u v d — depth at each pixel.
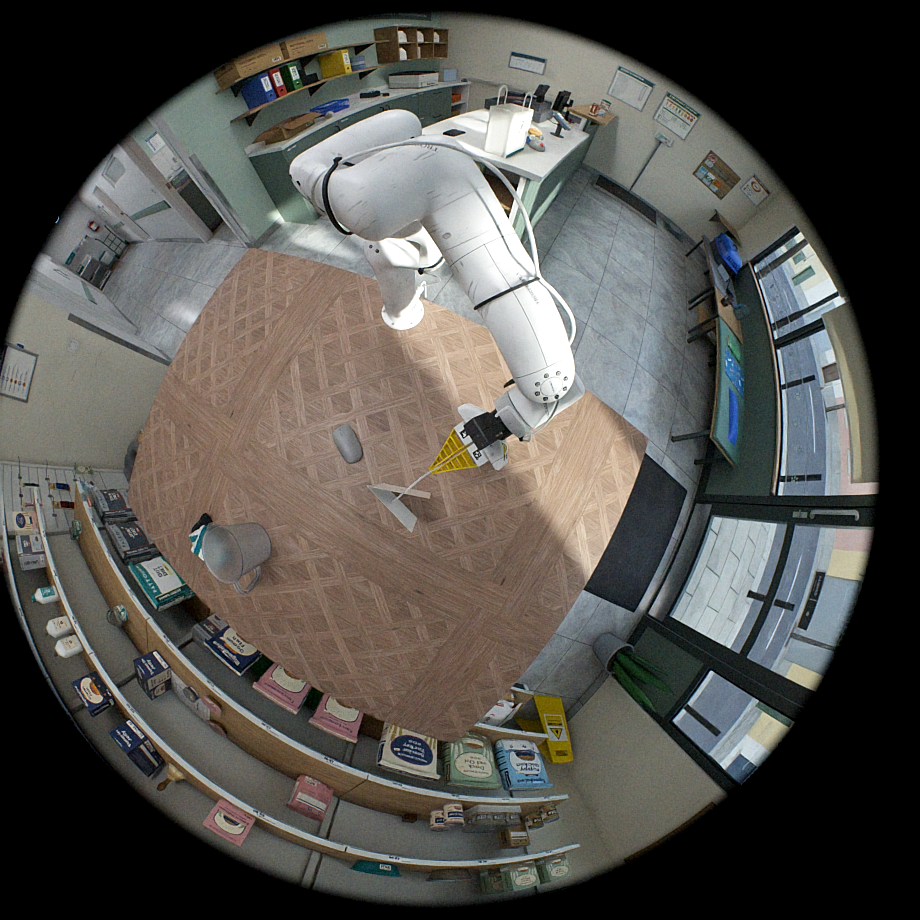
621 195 1.650
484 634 0.661
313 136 0.834
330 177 0.136
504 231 0.193
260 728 0.462
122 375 1.024
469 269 0.225
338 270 0.734
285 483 0.688
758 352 0.985
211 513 0.681
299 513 0.683
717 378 1.124
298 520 0.682
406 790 0.446
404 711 0.639
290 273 0.736
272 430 0.698
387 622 0.664
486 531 0.681
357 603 0.667
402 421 0.699
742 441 1.123
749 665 0.379
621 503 0.685
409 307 0.642
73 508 0.539
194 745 0.300
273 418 0.700
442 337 0.715
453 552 0.677
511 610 0.666
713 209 0.939
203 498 0.684
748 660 0.408
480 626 0.663
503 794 0.645
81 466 0.746
